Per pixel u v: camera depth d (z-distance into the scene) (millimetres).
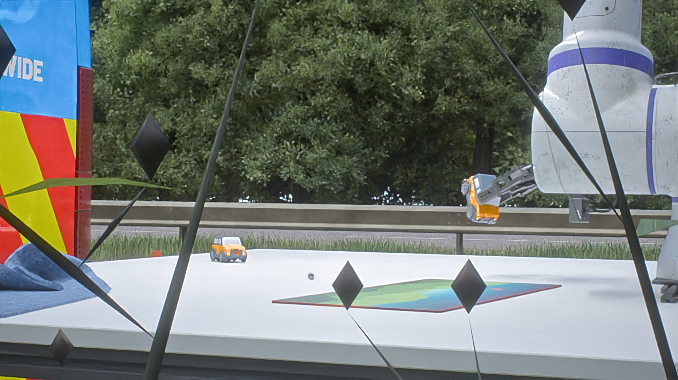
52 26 3024
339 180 28853
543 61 27937
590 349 1051
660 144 1669
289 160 28927
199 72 28922
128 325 1185
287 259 2597
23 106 2924
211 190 29786
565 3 200
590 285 1906
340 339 1095
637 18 1782
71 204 3109
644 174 1693
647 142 1675
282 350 1093
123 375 1159
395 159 32539
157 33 30700
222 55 31053
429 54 29469
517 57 31369
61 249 3069
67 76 3085
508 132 30521
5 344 1204
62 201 3071
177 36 29274
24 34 2913
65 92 3078
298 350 1088
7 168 2868
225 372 1132
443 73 29849
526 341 1104
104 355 1166
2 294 1486
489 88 29456
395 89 30871
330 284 1828
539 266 2479
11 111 2880
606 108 1708
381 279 1968
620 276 2169
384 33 30514
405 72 29516
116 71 31702
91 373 1171
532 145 1738
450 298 1561
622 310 1454
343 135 30303
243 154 30138
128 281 1819
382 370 1071
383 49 28633
